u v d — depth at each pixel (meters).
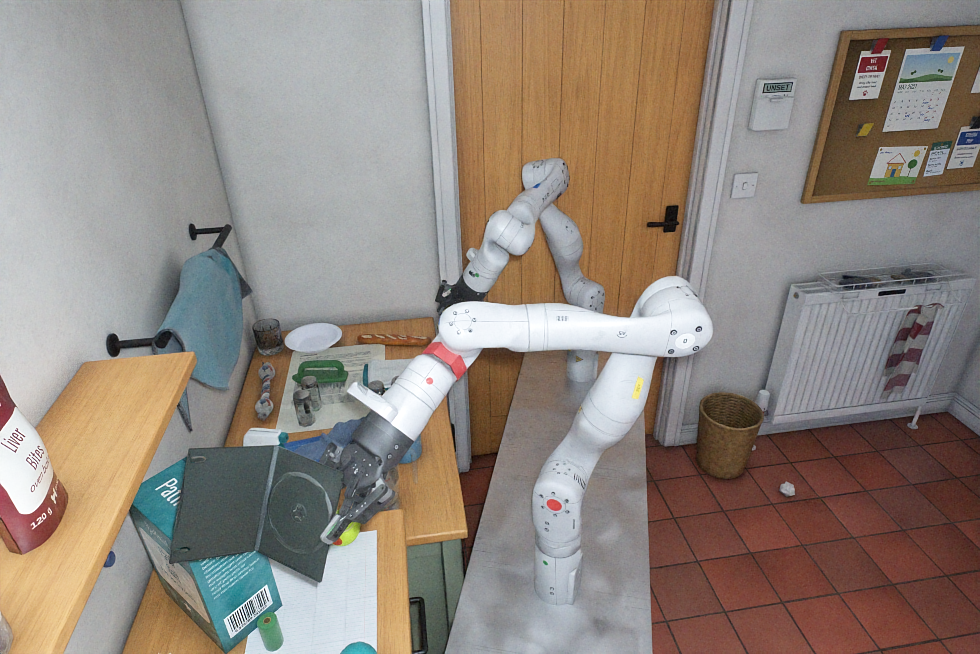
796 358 2.404
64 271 0.954
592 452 1.116
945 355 2.524
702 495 2.446
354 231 2.020
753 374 2.590
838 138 2.104
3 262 0.811
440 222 2.026
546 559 1.208
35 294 0.874
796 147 2.114
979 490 2.434
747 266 2.321
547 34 1.881
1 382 0.665
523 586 1.307
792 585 2.084
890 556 2.176
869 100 2.054
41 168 0.919
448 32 1.803
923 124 2.125
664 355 0.903
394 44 1.766
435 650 1.591
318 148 1.874
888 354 2.469
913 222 2.339
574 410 1.819
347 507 0.805
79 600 0.612
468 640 1.205
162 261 1.343
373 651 0.939
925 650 1.878
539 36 1.880
